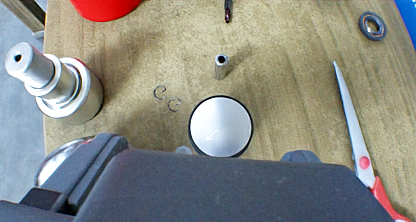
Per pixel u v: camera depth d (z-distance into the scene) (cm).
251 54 21.6
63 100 16.4
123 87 20.7
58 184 5.9
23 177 101.8
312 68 21.4
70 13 22.5
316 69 21.4
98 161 7.4
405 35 22.8
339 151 19.8
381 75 21.5
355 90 21.1
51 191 5.5
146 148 19.6
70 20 22.3
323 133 20.1
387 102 20.9
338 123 20.3
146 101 20.5
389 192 18.9
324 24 22.6
